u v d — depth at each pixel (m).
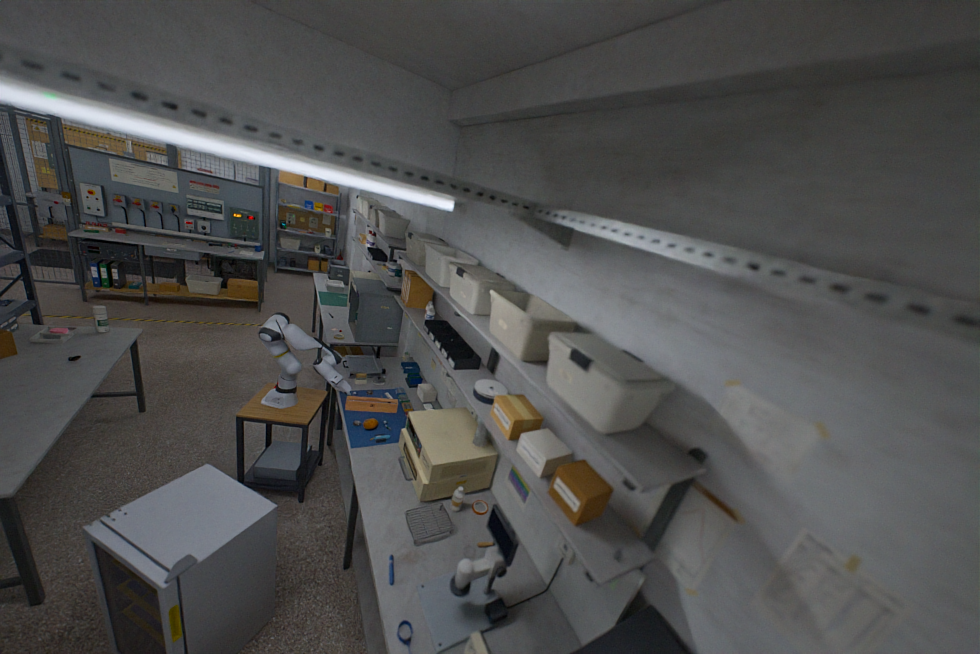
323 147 0.974
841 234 0.859
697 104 1.169
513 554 1.305
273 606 1.956
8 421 1.829
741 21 0.950
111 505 2.325
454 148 2.794
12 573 1.884
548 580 1.625
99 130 5.700
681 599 1.173
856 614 0.819
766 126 0.999
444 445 1.935
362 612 2.008
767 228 0.991
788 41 0.859
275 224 6.921
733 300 1.061
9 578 1.710
